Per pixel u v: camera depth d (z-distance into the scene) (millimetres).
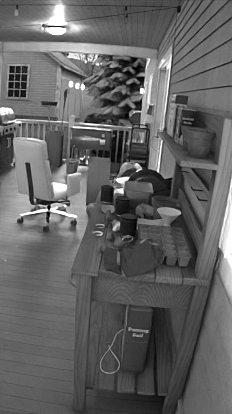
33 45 6396
